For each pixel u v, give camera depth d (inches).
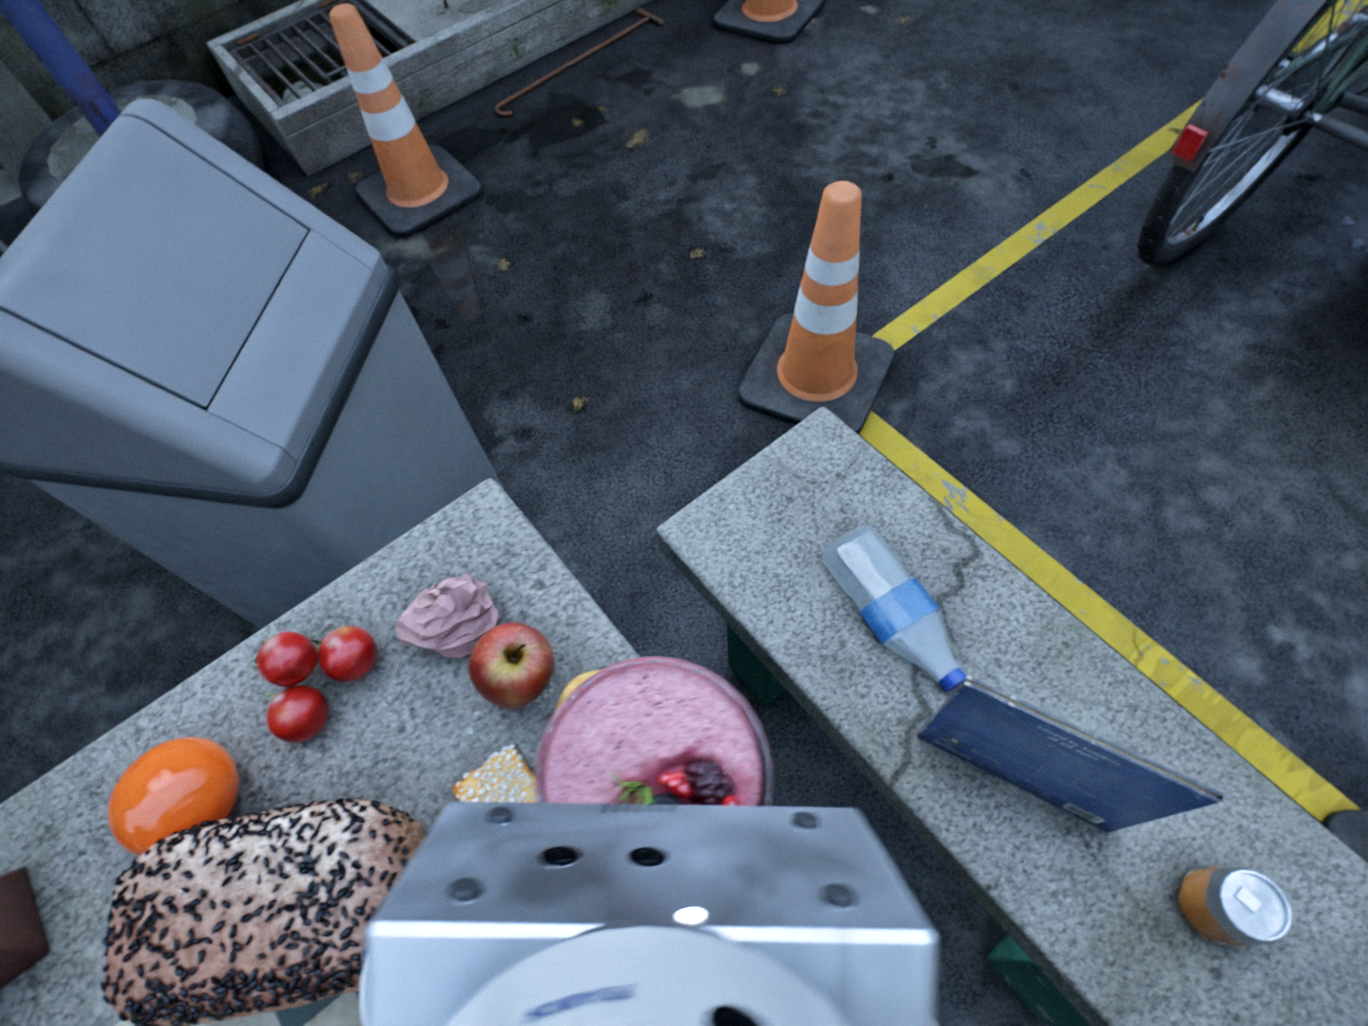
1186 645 49.53
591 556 56.35
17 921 19.60
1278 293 63.24
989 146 75.33
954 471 57.38
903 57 83.82
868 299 66.65
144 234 29.31
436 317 69.94
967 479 56.95
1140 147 73.40
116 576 58.91
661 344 66.05
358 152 83.49
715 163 77.52
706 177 76.55
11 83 77.78
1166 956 27.37
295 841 17.45
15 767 51.97
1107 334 62.59
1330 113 73.61
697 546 37.09
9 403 27.99
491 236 74.83
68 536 61.17
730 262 70.31
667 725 9.96
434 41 80.99
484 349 67.48
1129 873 28.75
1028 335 63.21
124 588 58.31
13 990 19.60
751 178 75.90
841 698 32.88
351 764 21.77
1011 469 57.06
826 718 32.74
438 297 71.21
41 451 31.38
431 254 74.26
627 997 3.83
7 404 28.09
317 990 16.43
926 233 70.07
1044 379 60.88
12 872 20.52
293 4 87.47
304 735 21.31
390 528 40.23
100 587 58.54
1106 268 66.15
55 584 59.01
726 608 35.57
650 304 68.51
